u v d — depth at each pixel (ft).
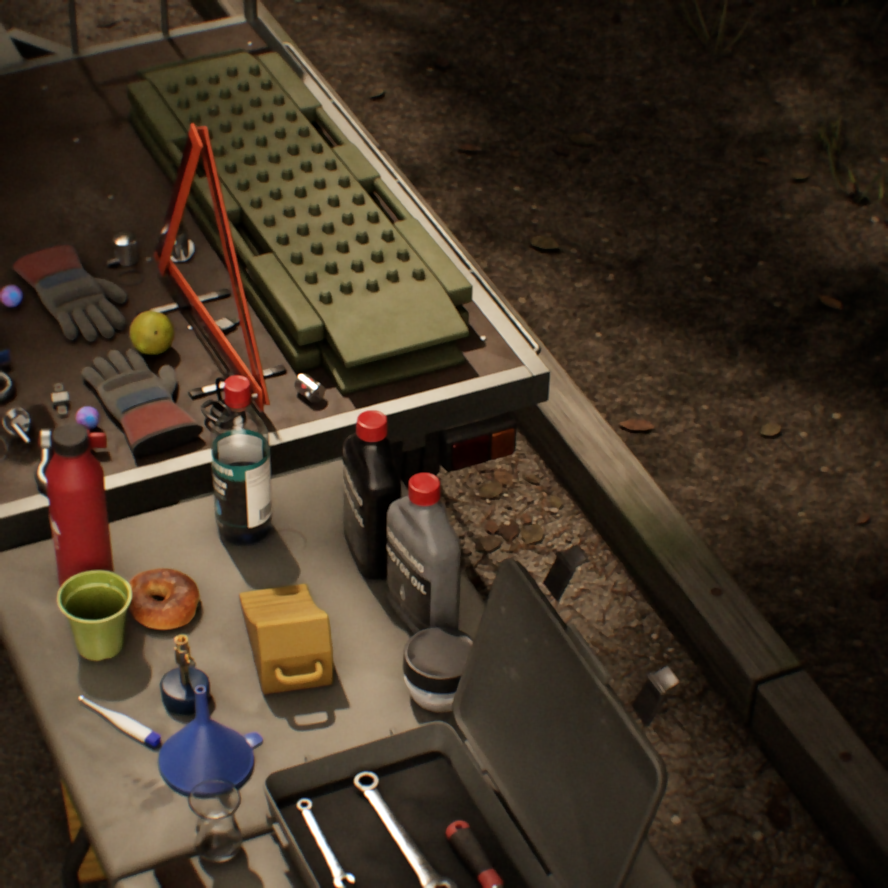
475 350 11.576
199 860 8.316
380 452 9.266
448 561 8.979
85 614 9.222
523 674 8.203
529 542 13.457
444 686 8.803
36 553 9.652
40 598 9.429
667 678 7.496
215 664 9.143
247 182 12.230
